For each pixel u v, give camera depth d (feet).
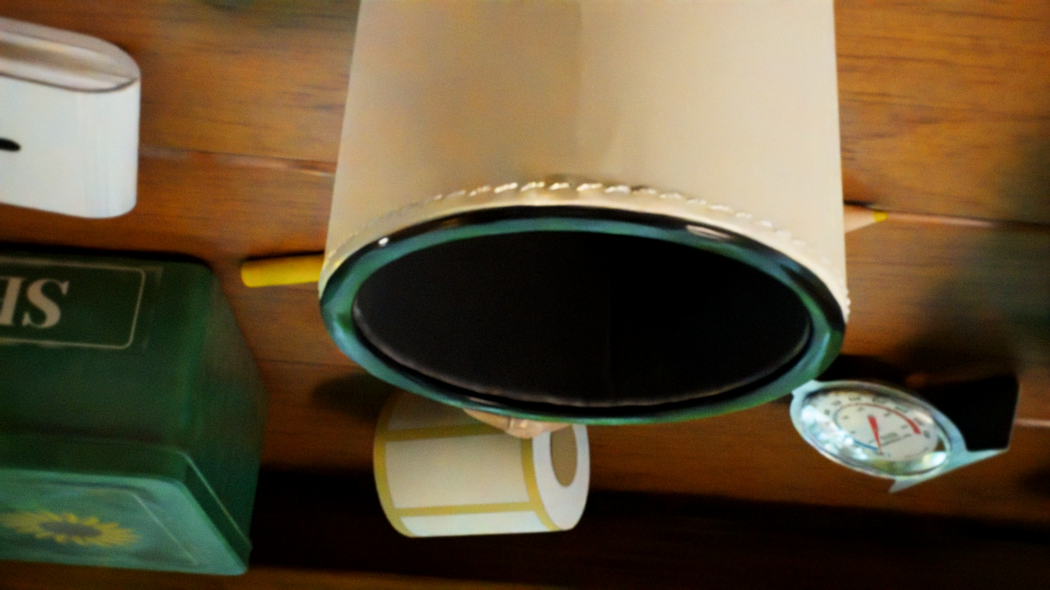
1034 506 1.981
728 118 0.561
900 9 0.908
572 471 1.579
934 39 0.937
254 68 1.025
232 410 1.479
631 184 0.532
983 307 1.344
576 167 0.535
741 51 0.579
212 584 1.806
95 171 1.090
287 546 2.081
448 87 0.572
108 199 1.141
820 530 2.150
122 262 1.333
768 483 1.956
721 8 0.583
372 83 0.618
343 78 1.030
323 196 1.212
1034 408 1.600
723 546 2.127
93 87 0.984
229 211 1.251
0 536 1.501
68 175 1.096
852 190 1.141
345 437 1.878
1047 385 1.529
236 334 1.473
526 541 2.109
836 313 0.596
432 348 0.726
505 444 1.491
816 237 0.575
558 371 0.757
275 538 2.085
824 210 0.589
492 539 2.107
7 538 1.508
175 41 0.998
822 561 2.127
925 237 1.212
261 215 1.255
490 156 0.545
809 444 1.778
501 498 1.502
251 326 1.514
